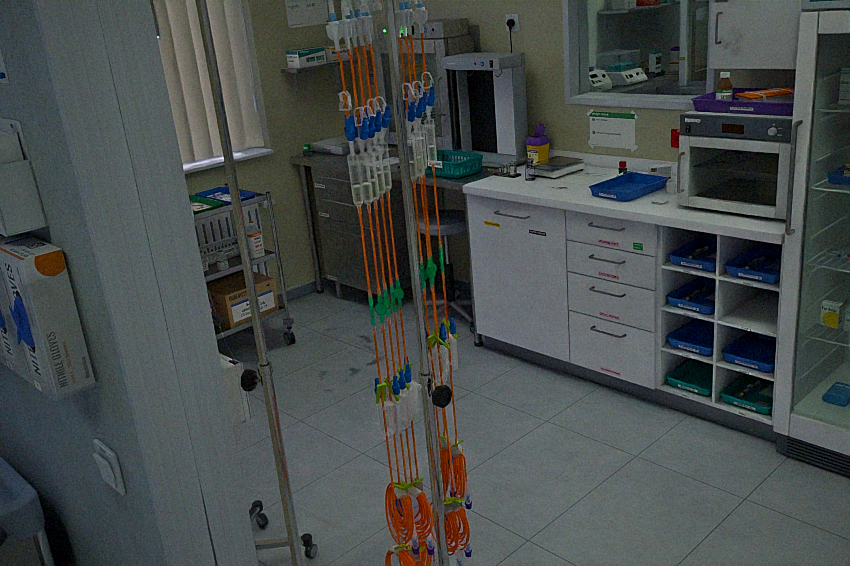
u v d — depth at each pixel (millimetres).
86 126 1183
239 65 4829
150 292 1298
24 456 1957
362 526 3060
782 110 3015
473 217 4100
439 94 4466
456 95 4513
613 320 3664
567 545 2865
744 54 3230
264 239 5094
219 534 1478
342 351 4516
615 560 2775
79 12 1148
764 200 3231
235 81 4788
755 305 3420
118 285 1259
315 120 5192
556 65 4190
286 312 4569
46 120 1223
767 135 3019
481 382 4039
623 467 3270
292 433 3737
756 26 3167
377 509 3149
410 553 1744
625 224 3465
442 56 4415
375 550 2927
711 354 3418
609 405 3729
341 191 4857
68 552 1928
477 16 4462
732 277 3231
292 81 5022
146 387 1324
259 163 4968
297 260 5298
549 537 2912
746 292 3454
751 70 3495
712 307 3334
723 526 2893
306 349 4582
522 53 4206
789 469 3172
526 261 3933
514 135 4393
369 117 1446
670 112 3817
